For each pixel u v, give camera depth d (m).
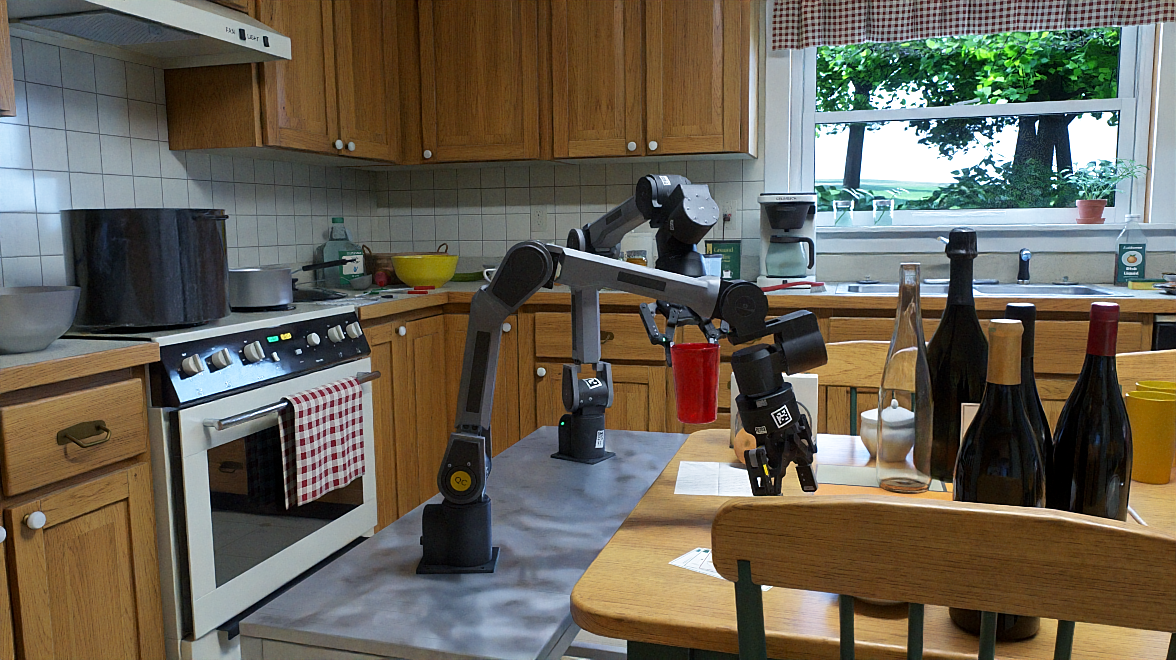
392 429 2.781
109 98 2.437
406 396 2.892
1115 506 0.962
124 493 1.746
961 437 1.302
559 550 1.209
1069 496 0.977
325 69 2.860
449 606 1.035
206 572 1.901
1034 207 3.158
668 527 1.142
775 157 3.308
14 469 1.514
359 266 3.354
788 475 1.370
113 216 1.844
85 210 1.846
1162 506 1.200
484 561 1.151
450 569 1.134
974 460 0.820
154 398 1.827
